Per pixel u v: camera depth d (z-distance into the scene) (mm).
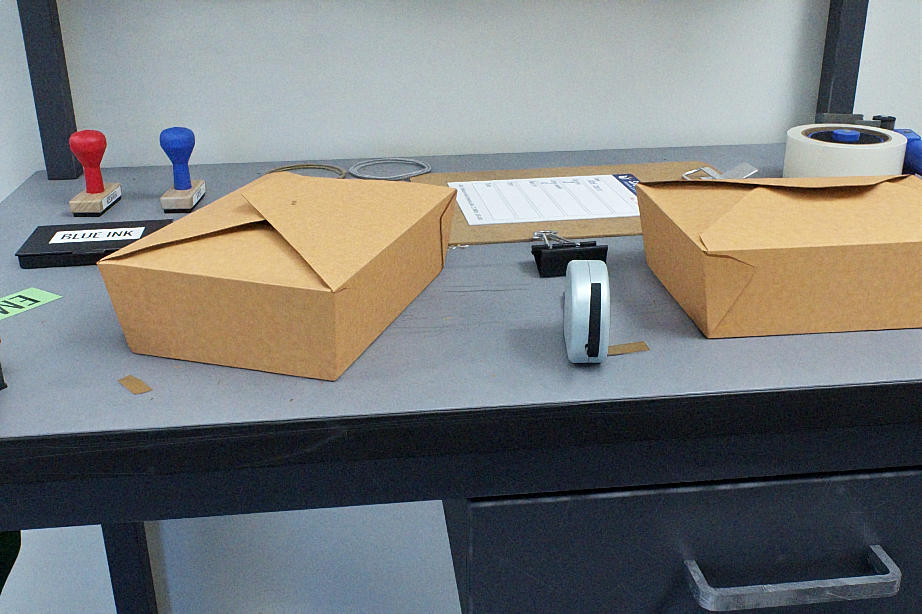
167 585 1284
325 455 552
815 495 639
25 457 532
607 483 617
